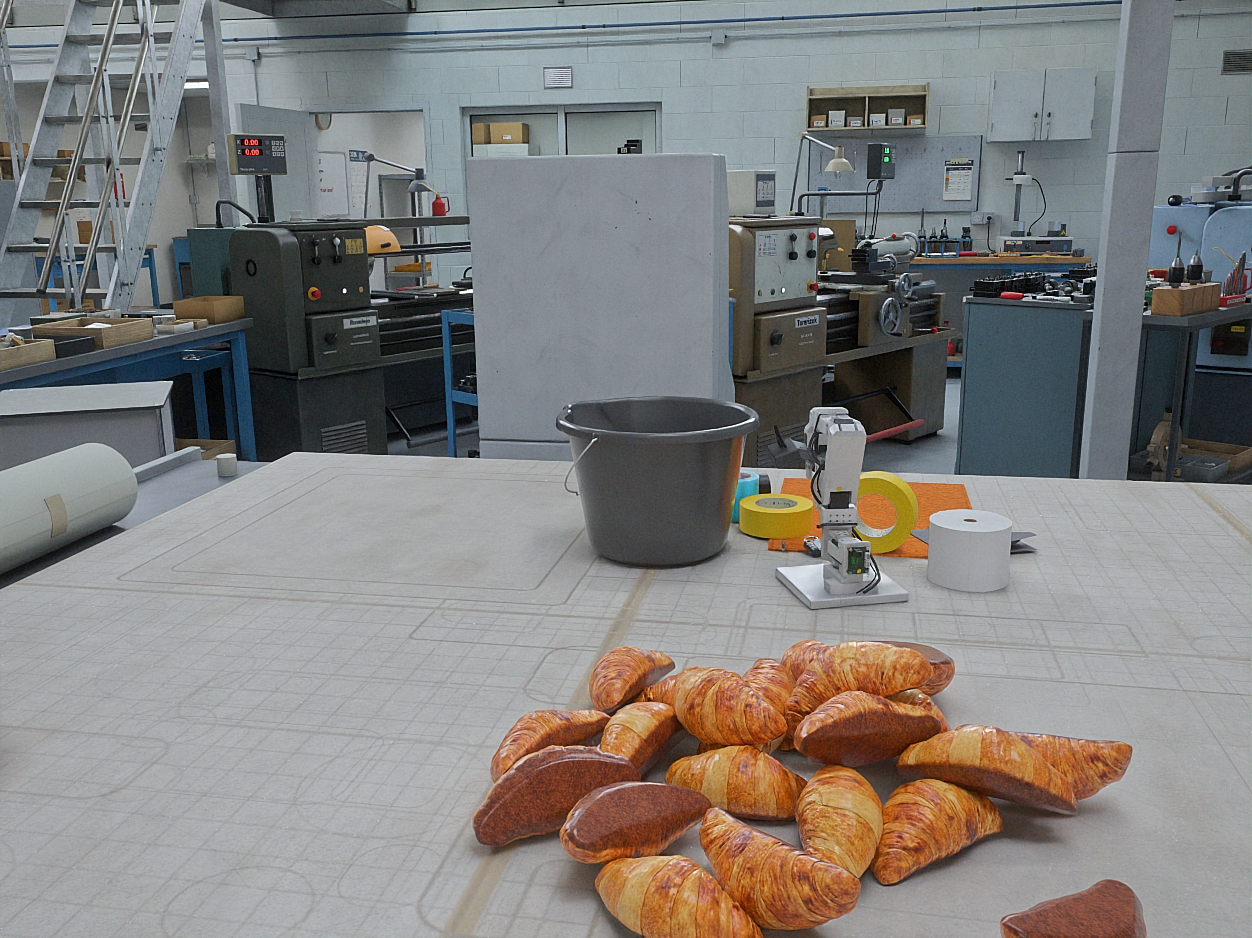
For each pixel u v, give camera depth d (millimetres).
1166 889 1027
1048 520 2149
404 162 12443
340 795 1200
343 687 1461
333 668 1520
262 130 8978
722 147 9094
